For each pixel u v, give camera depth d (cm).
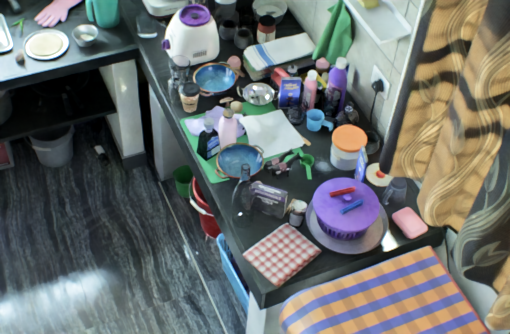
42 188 384.2
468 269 247.3
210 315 341.6
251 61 320.6
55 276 351.1
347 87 321.4
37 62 325.2
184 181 383.9
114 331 334.3
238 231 272.3
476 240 236.8
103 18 336.9
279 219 276.7
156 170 395.4
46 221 371.1
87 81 376.2
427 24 225.8
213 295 342.7
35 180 387.4
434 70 237.0
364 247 269.9
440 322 239.8
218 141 290.3
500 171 215.9
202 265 352.8
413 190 287.7
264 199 271.9
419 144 264.6
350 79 316.6
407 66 245.1
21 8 348.3
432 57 233.0
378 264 254.0
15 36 335.5
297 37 330.0
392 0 268.3
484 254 238.5
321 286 246.7
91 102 366.9
